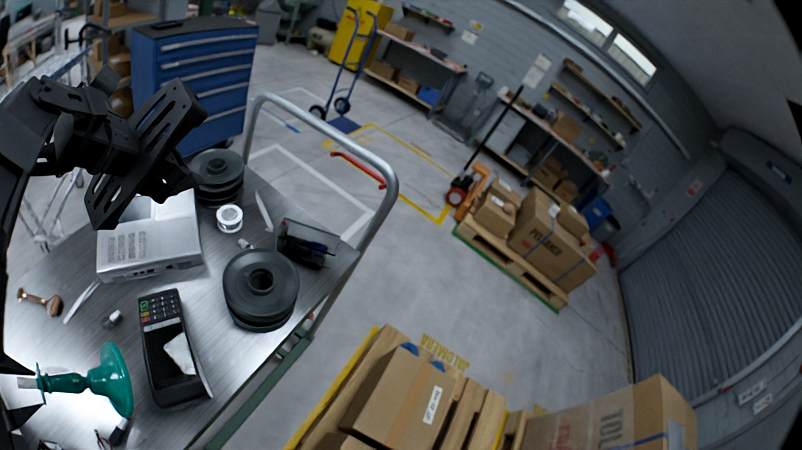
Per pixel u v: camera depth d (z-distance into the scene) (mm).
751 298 791
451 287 1764
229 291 371
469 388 1167
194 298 403
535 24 2699
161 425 246
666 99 2175
